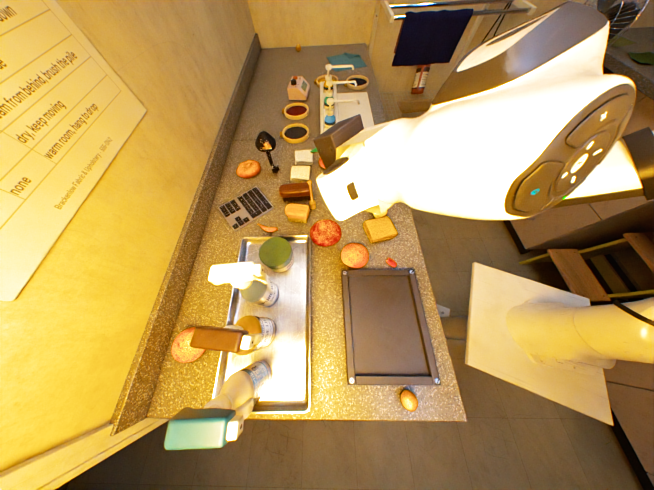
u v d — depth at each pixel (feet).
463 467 3.038
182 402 1.176
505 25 3.261
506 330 1.674
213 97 2.018
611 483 2.905
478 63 0.420
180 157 1.536
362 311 1.357
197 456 3.210
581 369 1.507
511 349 1.609
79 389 0.884
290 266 1.516
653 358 0.995
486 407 3.356
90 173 0.934
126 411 1.035
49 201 0.792
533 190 0.329
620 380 2.939
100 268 0.975
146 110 1.237
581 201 0.559
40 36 0.775
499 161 0.325
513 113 0.314
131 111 1.140
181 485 3.064
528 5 2.392
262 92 2.783
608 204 3.033
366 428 3.290
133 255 1.144
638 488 2.873
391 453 3.140
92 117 0.946
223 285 1.501
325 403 1.148
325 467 3.095
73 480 3.135
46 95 0.789
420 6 2.609
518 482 2.945
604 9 2.459
